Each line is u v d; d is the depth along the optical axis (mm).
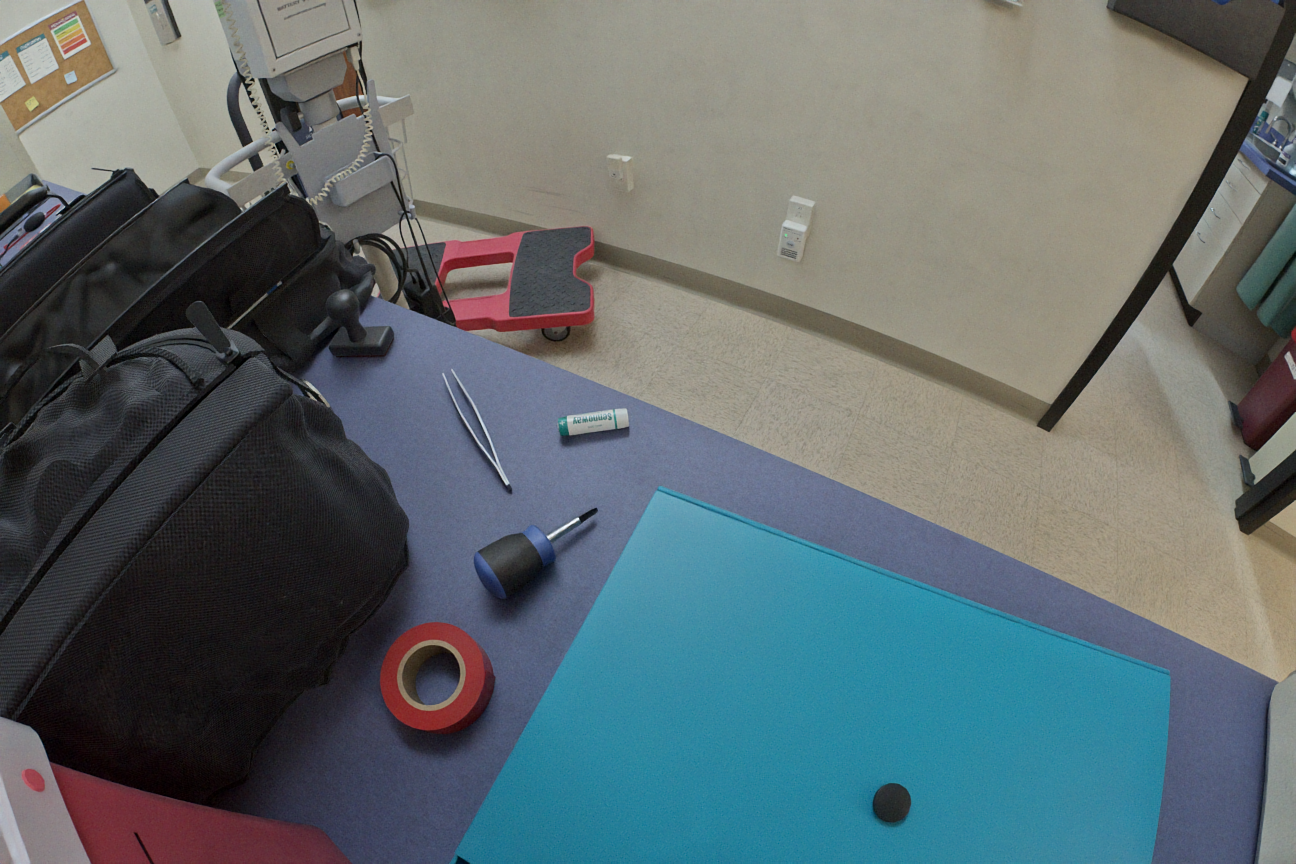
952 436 1484
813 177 1336
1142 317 1865
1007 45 822
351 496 254
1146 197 863
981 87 926
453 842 230
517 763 219
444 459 375
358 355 440
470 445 381
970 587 306
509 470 368
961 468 1416
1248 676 237
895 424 1515
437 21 1429
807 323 1731
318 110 541
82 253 362
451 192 2085
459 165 1939
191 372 194
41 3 1371
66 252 345
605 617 261
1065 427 1496
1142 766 189
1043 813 186
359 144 609
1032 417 1495
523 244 1815
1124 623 279
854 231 1396
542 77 1467
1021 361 1388
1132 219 920
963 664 237
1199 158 718
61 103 1860
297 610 233
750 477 360
